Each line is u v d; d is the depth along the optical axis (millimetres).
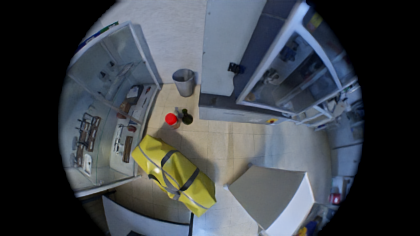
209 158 830
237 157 868
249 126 1022
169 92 1044
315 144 1139
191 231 335
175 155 566
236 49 314
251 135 982
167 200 606
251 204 341
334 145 1055
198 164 794
